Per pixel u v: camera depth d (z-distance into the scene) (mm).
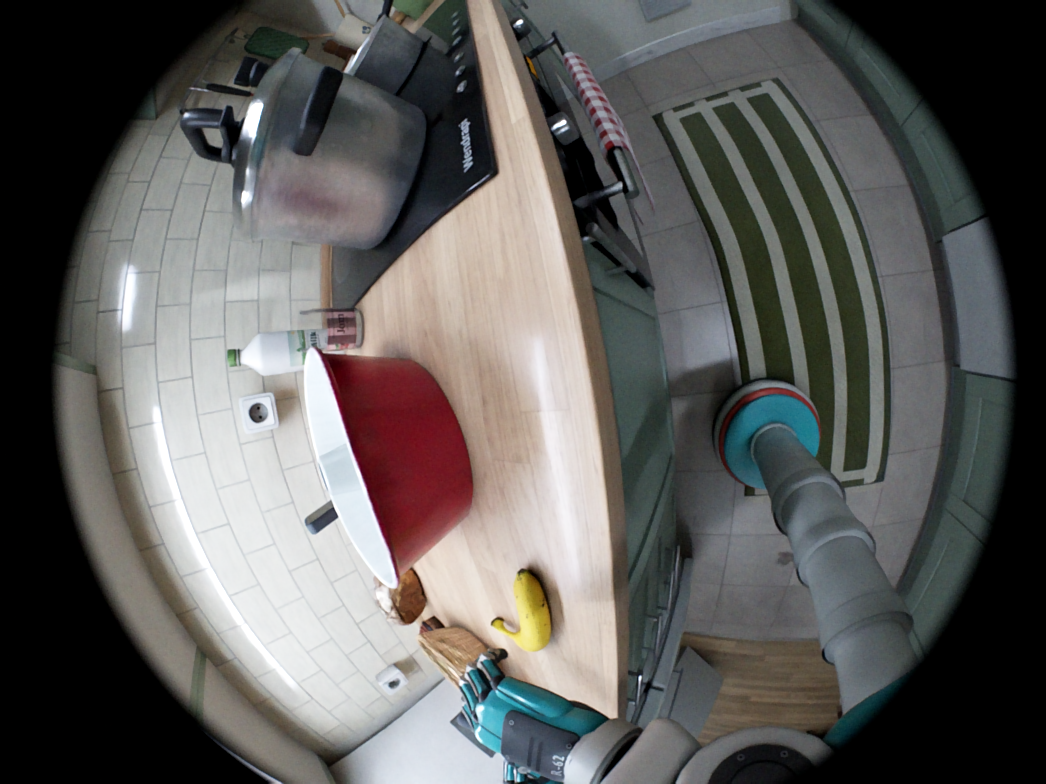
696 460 896
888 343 406
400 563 161
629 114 782
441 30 182
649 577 446
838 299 509
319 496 431
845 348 517
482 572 268
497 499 223
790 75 336
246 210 125
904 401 376
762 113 478
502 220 176
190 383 242
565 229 159
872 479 453
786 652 571
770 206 587
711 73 520
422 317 251
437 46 190
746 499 776
